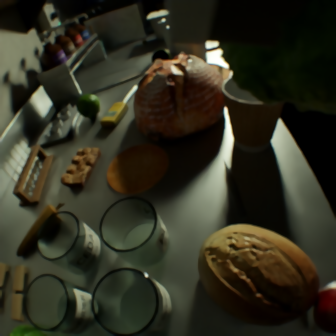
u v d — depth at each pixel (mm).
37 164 473
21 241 319
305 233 247
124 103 528
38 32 645
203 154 382
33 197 400
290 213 272
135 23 966
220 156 370
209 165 362
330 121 1537
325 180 1214
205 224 295
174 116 379
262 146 346
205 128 406
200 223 297
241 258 182
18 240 343
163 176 369
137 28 988
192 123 386
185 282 248
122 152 431
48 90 617
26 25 558
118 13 916
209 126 406
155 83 396
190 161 378
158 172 373
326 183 1198
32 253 319
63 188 407
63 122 585
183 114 379
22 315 239
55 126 552
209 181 341
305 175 303
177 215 314
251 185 318
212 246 209
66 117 588
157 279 257
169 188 350
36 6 513
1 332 218
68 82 606
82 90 723
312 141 1449
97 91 667
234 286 171
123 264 280
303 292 152
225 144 386
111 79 719
